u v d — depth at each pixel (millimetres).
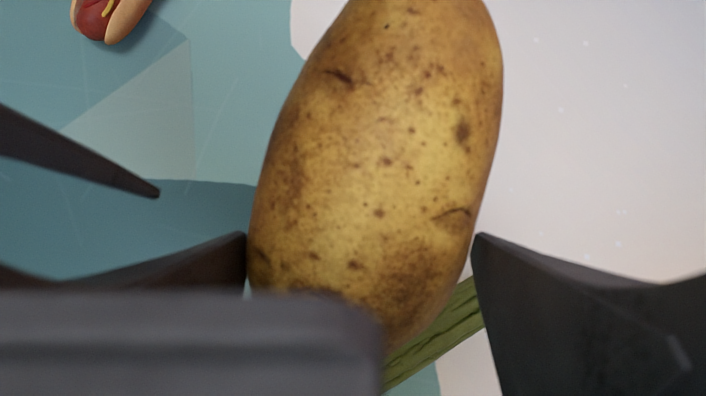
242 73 373
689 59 391
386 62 119
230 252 131
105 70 369
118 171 99
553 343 94
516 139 374
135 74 370
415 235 123
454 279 138
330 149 120
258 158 363
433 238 126
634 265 362
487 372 345
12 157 79
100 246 348
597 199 369
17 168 354
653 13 397
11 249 345
